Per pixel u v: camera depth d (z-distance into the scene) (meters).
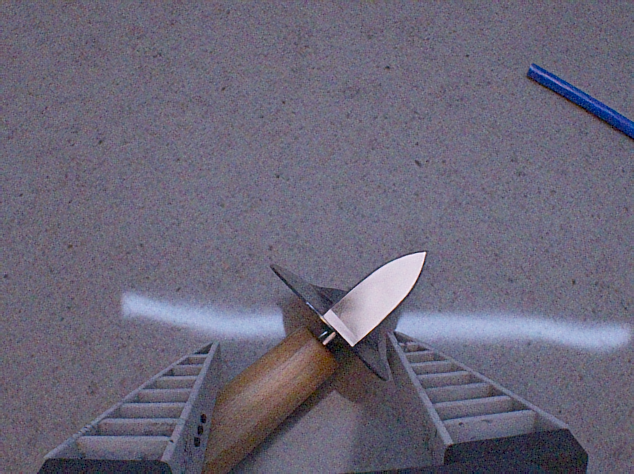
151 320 0.282
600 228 0.302
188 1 0.360
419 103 0.330
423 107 0.329
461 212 0.305
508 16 0.358
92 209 0.304
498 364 0.275
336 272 0.292
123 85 0.334
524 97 0.334
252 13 0.355
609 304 0.286
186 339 0.278
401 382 0.215
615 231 0.302
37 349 0.274
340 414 0.266
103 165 0.314
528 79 0.339
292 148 0.318
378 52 0.344
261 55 0.342
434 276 0.292
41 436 0.258
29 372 0.270
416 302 0.287
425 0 0.361
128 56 0.343
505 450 0.141
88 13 0.357
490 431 0.160
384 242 0.298
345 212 0.304
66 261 0.292
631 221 0.304
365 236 0.299
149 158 0.315
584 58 0.347
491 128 0.325
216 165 0.314
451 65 0.341
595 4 0.366
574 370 0.273
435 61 0.342
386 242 0.298
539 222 0.303
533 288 0.289
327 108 0.328
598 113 0.325
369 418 0.265
